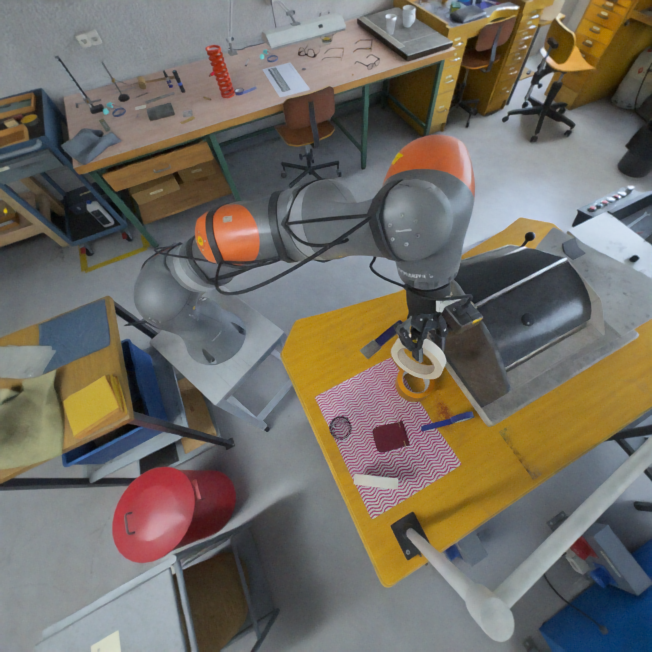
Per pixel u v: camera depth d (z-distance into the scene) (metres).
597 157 2.762
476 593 0.315
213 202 2.664
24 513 1.603
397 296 1.098
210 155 2.047
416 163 0.385
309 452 1.693
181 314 0.889
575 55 2.614
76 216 2.454
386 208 0.379
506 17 2.517
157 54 2.209
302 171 2.816
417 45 2.191
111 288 2.268
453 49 2.240
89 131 1.816
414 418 0.897
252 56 2.297
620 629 1.079
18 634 1.380
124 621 0.811
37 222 2.252
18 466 0.871
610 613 1.161
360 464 0.845
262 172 2.830
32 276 2.348
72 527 1.566
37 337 1.071
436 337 0.604
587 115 3.065
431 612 1.365
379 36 2.304
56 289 2.282
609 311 0.788
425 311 0.509
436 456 0.848
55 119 2.061
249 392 1.863
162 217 2.347
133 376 1.347
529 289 0.757
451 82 2.611
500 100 3.032
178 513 1.158
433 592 1.397
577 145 2.851
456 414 0.900
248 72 2.185
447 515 0.784
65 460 1.094
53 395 0.951
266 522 1.547
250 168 2.863
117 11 1.966
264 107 1.963
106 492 1.636
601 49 2.692
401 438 0.868
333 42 2.358
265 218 0.524
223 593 1.148
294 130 2.320
